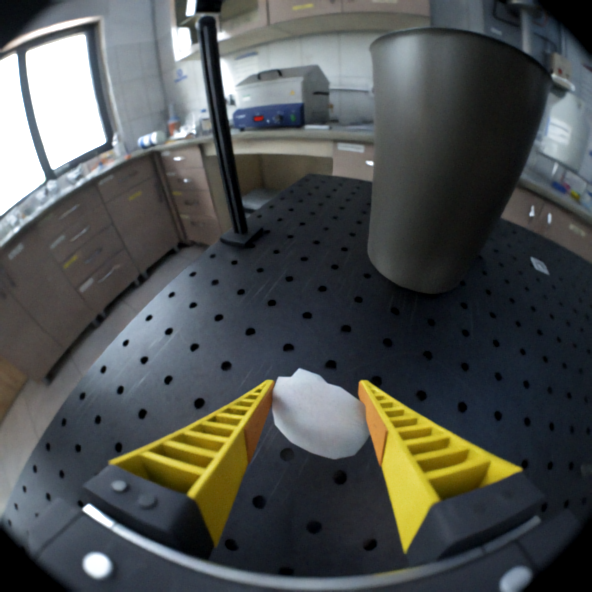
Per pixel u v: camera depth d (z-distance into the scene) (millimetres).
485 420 159
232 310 289
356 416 102
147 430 177
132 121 1377
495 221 184
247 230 406
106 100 1115
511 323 235
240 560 95
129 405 195
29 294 738
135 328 273
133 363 234
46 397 835
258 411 91
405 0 363
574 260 327
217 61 199
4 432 523
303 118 845
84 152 1177
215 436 65
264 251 376
